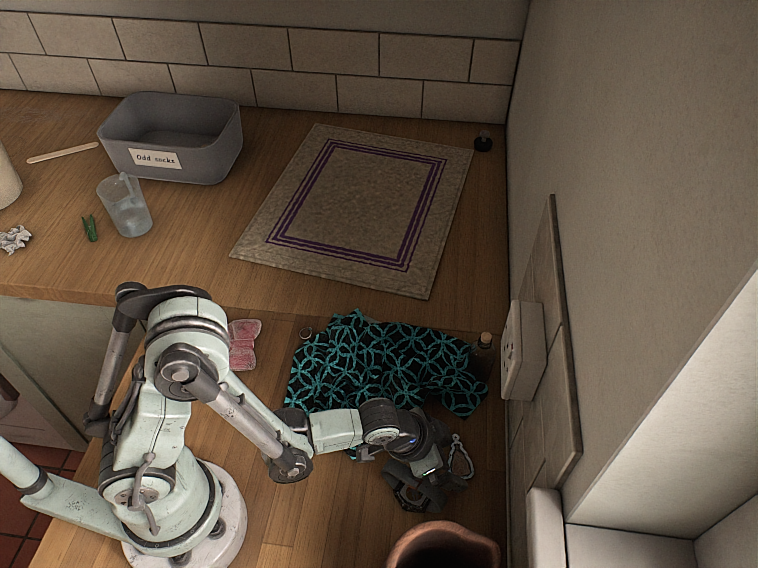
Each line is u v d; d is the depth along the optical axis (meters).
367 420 0.592
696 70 0.327
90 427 0.565
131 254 1.040
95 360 1.218
